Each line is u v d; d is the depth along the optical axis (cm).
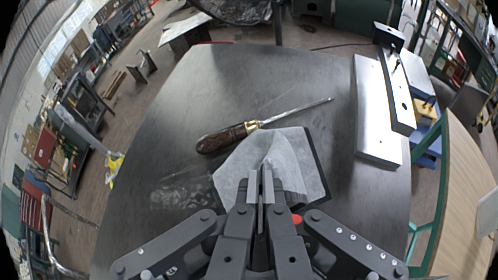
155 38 256.1
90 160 152.5
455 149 16.1
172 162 29.1
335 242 5.8
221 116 31.4
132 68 165.7
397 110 14.6
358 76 27.8
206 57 41.8
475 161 11.5
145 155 31.4
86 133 81.2
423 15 71.4
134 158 31.8
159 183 27.7
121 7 266.5
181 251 5.9
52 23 142.1
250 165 24.4
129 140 145.1
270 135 24.0
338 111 27.0
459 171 14.0
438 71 87.1
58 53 214.0
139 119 155.2
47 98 147.5
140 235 23.7
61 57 160.3
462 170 13.5
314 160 23.8
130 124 156.2
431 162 62.2
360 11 127.7
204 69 39.4
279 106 29.8
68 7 179.9
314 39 154.5
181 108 34.9
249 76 34.8
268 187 10.0
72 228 111.1
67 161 145.3
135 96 178.8
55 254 92.4
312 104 27.6
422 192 70.4
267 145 24.4
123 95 191.6
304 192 16.5
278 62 35.1
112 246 23.2
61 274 75.9
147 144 32.6
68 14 192.6
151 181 28.3
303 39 157.0
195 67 40.8
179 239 6.2
